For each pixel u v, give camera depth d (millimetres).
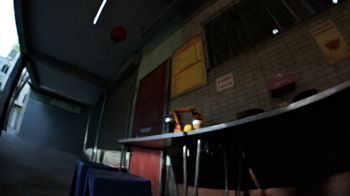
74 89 6480
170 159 1588
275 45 1036
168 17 2955
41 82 5954
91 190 441
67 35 3307
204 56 1736
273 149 812
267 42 1110
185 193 627
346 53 478
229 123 550
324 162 474
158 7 2727
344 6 436
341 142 416
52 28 2994
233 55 1348
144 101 2503
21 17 2080
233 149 1068
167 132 872
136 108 2682
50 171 1623
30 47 3414
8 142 2181
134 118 2601
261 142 907
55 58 4208
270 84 898
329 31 610
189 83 1796
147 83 2653
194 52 1929
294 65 859
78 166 800
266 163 811
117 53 4084
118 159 2638
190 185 1236
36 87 5804
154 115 2102
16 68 3035
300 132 695
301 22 815
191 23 2264
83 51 3962
